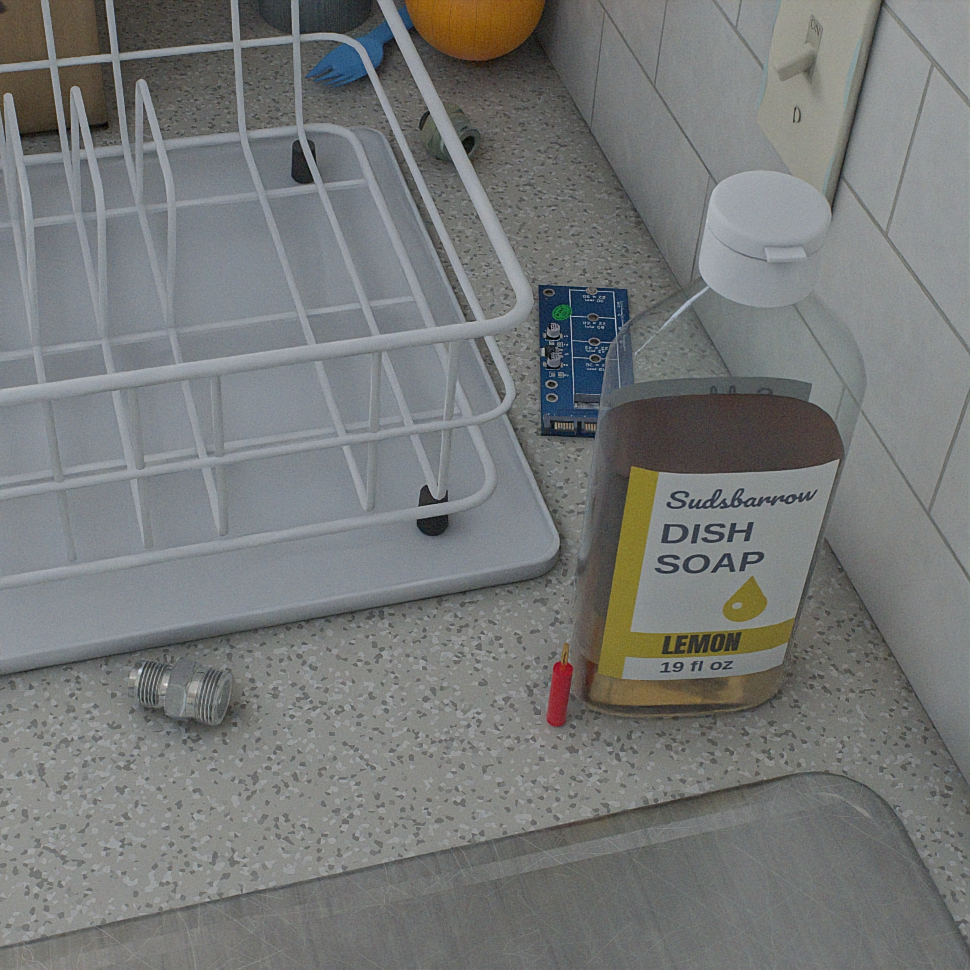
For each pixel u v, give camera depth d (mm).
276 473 759
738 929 618
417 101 985
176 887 619
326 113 972
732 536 610
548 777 662
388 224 851
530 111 985
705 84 805
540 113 984
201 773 654
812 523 615
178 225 880
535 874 629
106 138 943
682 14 818
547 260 889
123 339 785
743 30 756
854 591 739
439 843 639
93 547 723
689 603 633
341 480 759
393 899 618
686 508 597
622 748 674
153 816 640
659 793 660
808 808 656
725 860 638
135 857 627
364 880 621
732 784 665
